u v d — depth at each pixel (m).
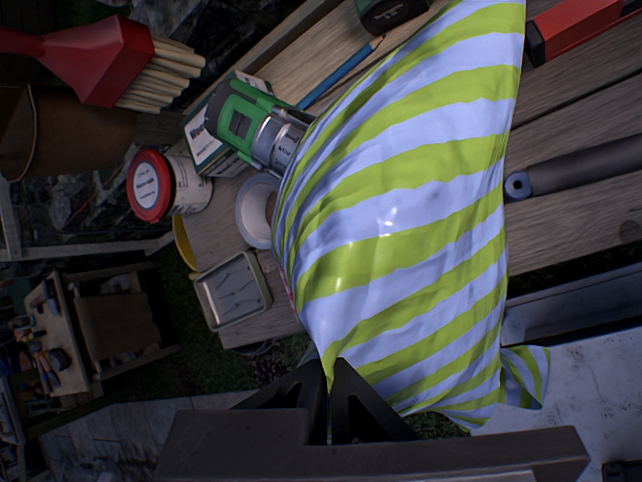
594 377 0.460
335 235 0.124
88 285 2.212
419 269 0.139
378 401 0.107
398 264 0.129
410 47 0.163
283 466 0.069
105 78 0.343
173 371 1.987
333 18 0.465
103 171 1.278
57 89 0.389
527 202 0.368
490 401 0.241
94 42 0.309
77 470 3.228
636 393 0.432
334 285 0.115
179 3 0.640
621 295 0.732
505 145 0.176
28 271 1.745
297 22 0.534
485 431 0.552
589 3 0.267
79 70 0.323
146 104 0.419
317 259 0.124
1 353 3.445
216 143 0.507
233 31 0.709
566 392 0.482
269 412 0.079
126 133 0.476
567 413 0.483
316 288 0.117
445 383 0.194
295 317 0.559
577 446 0.064
